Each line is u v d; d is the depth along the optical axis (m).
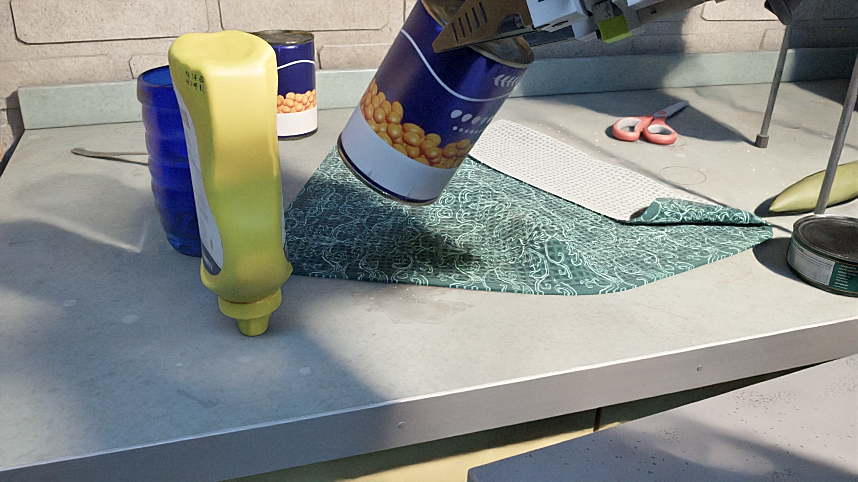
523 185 0.742
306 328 0.509
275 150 0.419
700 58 1.104
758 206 0.720
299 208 0.678
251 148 0.405
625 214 0.681
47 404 0.430
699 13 1.107
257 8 0.913
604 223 0.667
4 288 0.545
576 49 1.068
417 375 0.465
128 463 0.402
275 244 0.433
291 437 0.428
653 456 0.358
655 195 0.722
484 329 0.514
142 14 0.875
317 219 0.658
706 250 0.624
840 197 0.701
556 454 0.358
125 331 0.499
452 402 0.453
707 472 0.349
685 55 1.095
